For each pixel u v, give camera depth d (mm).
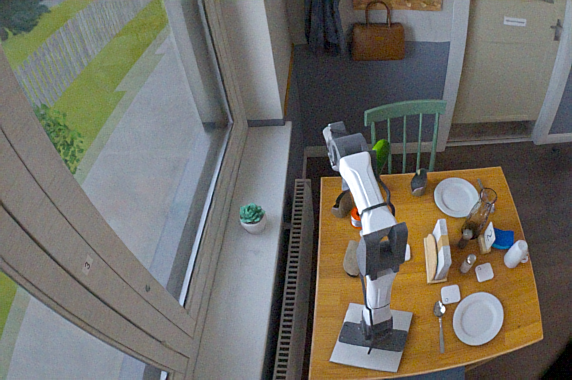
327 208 1235
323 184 1325
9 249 297
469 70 1930
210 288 942
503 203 1069
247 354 772
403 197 1207
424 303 875
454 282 899
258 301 898
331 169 2354
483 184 1161
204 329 843
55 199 398
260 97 1391
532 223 1639
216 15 1118
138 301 563
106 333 449
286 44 1668
